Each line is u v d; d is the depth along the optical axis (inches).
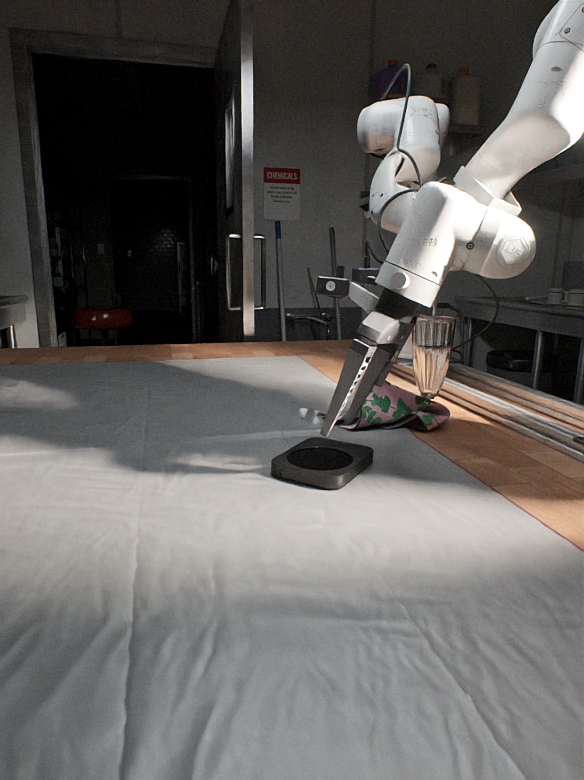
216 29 98.18
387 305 25.46
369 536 21.44
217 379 49.68
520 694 13.64
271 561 19.59
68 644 15.27
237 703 13.28
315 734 12.43
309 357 61.77
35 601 17.17
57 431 34.20
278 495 25.13
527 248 24.11
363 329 24.28
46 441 32.30
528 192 119.54
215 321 163.13
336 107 106.08
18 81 92.61
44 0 91.28
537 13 110.88
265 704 13.26
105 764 11.64
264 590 17.86
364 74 105.86
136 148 241.05
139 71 171.71
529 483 26.85
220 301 105.14
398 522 22.62
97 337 255.74
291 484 26.39
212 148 149.74
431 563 19.56
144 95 196.53
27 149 95.23
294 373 52.67
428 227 23.84
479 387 47.29
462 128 103.13
